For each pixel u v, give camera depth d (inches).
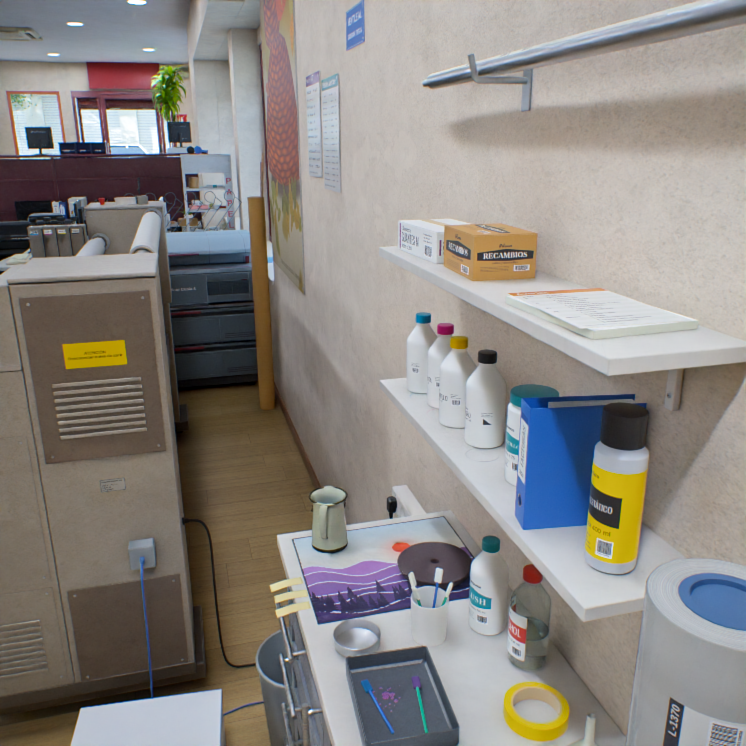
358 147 95.06
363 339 101.85
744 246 31.77
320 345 135.21
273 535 135.74
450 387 53.62
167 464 83.51
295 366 169.54
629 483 34.29
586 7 41.82
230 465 165.51
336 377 123.12
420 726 45.25
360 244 98.66
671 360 30.47
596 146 42.09
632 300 38.12
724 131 32.30
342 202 106.96
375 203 89.45
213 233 219.09
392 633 54.09
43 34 397.05
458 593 58.77
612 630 45.09
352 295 106.04
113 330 77.29
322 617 55.93
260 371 196.69
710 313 34.19
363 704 47.08
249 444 177.01
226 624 110.67
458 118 61.62
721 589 27.21
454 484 70.73
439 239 52.56
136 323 77.71
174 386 173.93
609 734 44.71
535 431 38.35
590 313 35.31
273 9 151.66
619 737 44.48
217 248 203.54
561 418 38.31
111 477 82.20
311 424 154.03
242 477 159.49
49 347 76.07
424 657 50.89
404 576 60.45
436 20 64.49
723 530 34.65
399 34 74.75
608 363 29.72
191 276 203.32
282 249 170.70
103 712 76.73
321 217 123.38
